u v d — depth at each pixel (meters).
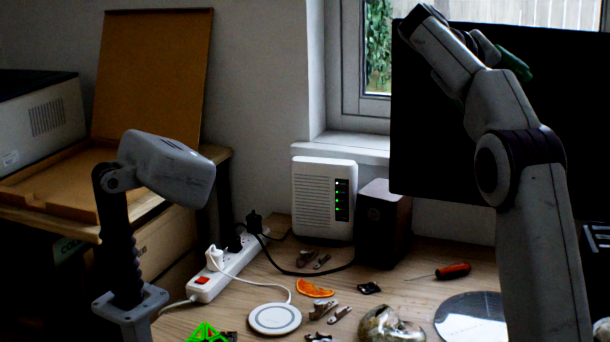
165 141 0.541
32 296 1.528
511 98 0.479
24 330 1.400
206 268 1.131
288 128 1.364
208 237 1.583
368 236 1.163
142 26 1.393
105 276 1.055
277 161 1.408
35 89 1.312
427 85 0.970
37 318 1.398
